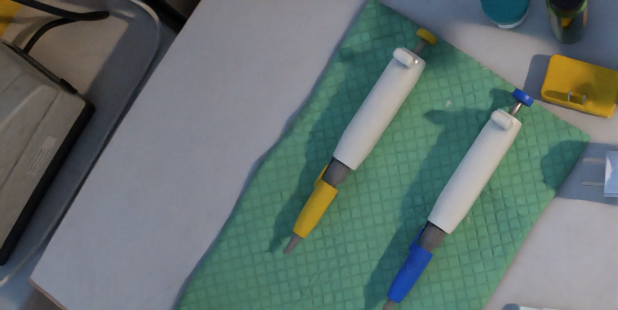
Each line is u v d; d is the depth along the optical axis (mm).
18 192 879
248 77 894
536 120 889
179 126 887
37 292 939
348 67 895
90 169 941
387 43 897
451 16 903
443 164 885
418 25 898
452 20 903
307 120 885
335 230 875
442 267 874
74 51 955
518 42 902
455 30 902
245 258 870
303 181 878
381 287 873
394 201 881
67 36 956
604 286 878
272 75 894
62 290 867
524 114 889
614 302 877
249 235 872
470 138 885
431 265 873
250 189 879
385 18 900
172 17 1656
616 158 844
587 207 886
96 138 945
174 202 879
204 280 868
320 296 870
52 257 870
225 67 894
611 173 839
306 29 900
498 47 901
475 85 891
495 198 880
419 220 879
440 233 856
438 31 902
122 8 961
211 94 891
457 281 873
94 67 953
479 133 864
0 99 811
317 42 899
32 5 791
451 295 871
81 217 876
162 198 879
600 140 893
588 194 887
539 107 892
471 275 873
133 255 873
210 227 877
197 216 878
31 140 859
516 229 878
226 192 881
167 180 881
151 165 883
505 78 898
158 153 884
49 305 1102
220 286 867
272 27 899
